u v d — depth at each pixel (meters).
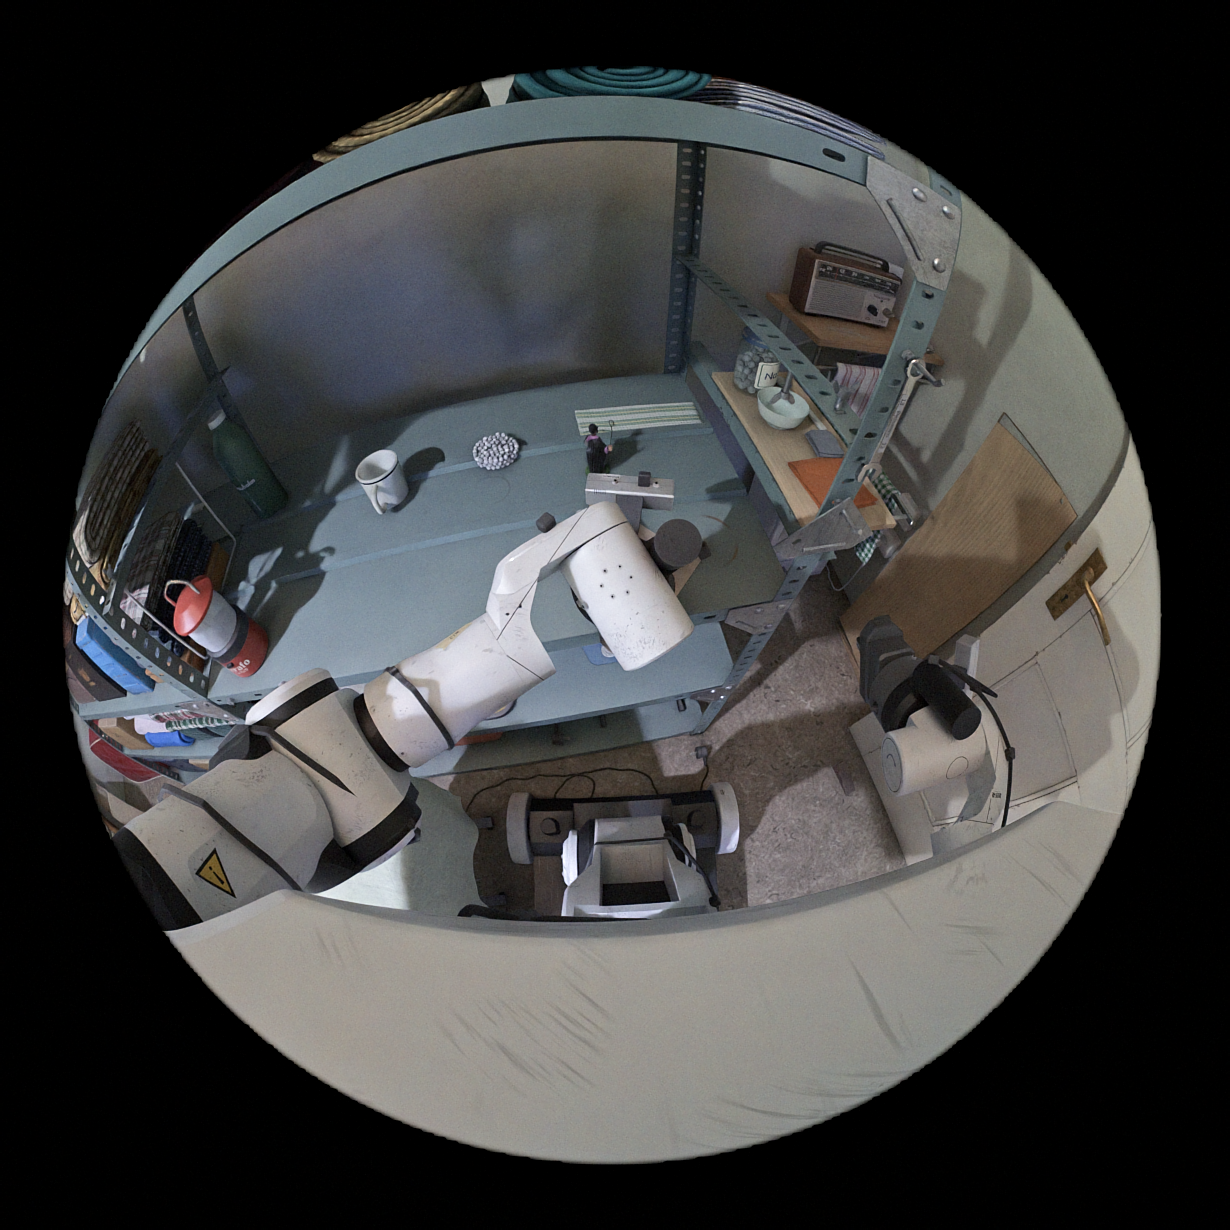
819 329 0.774
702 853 1.018
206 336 0.550
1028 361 0.509
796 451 0.650
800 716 1.355
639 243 0.737
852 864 1.113
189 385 0.632
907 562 1.110
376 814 0.241
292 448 0.968
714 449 0.786
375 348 0.818
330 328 0.726
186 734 0.752
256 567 0.677
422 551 0.680
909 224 0.160
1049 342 0.403
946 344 0.757
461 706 0.291
